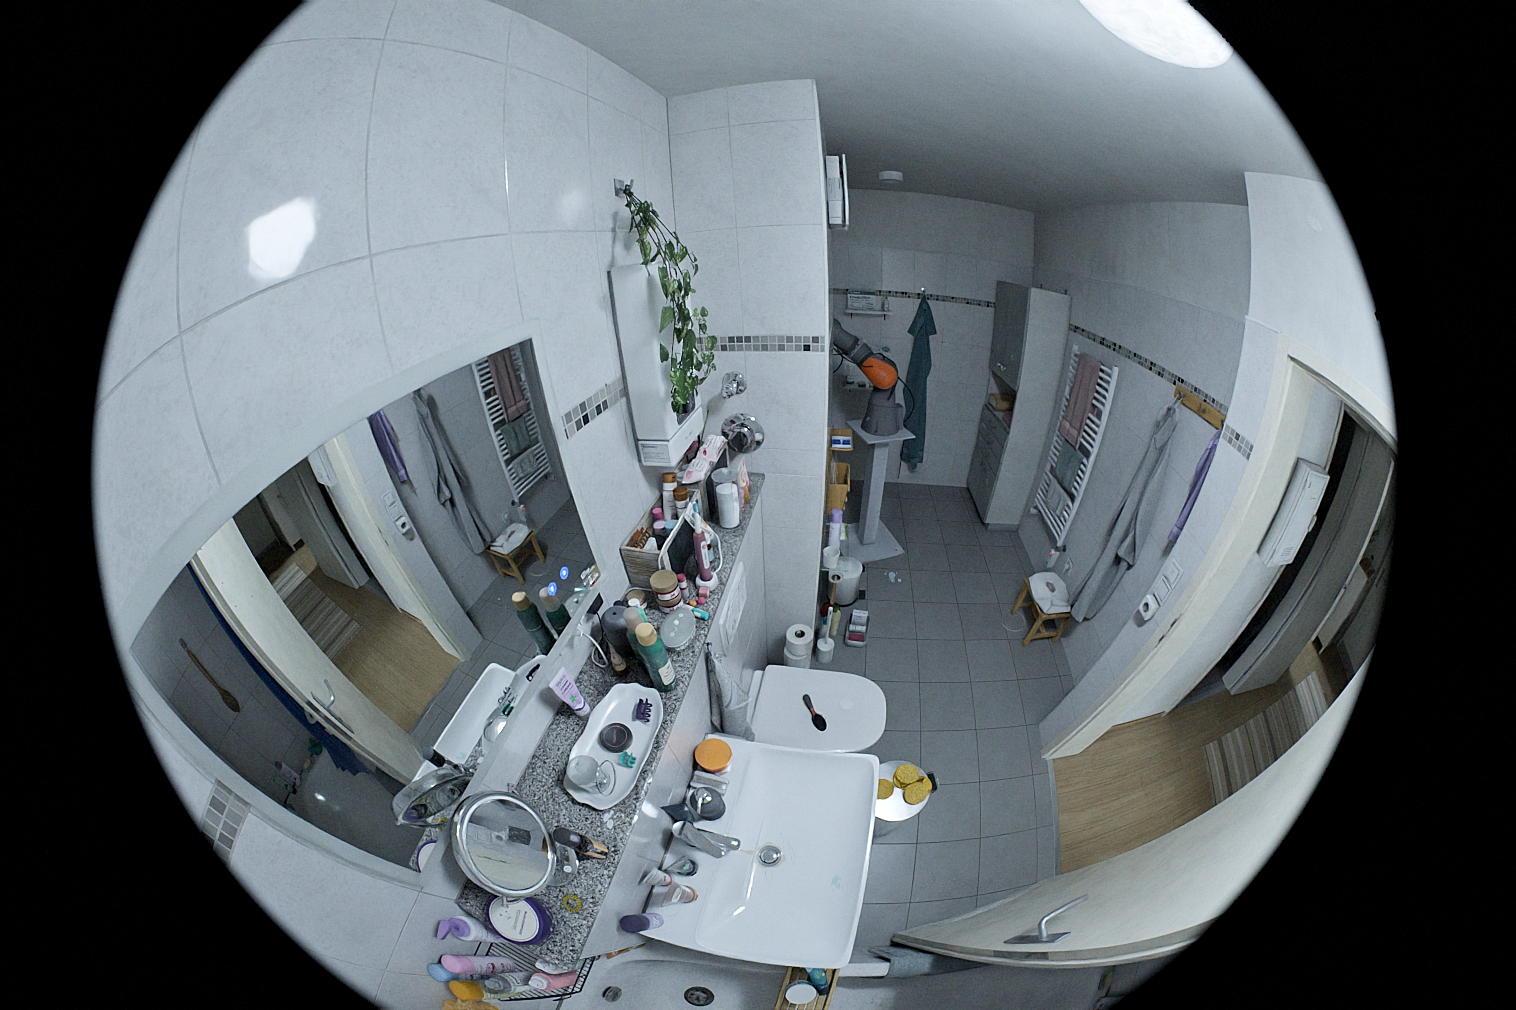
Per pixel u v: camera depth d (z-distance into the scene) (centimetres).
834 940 41.8
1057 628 191.8
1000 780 123.3
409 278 32.4
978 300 258.2
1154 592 85.7
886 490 346.5
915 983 40.9
